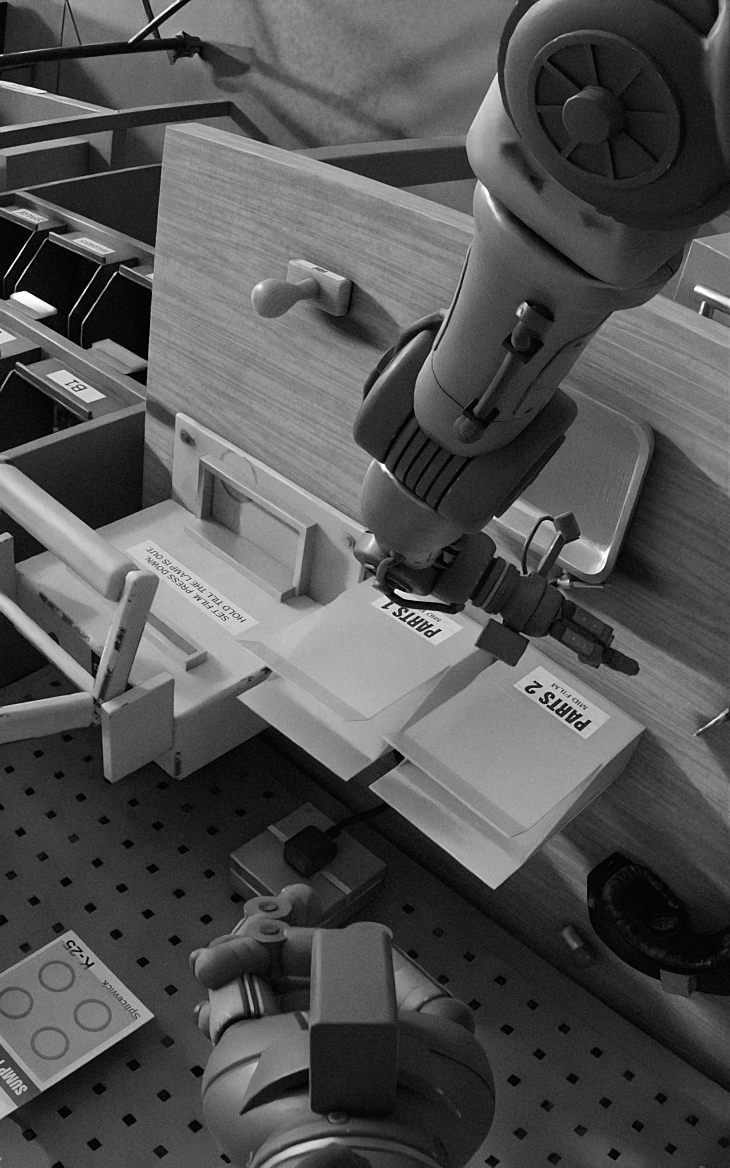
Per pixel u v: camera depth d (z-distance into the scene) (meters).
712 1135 0.803
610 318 0.675
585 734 0.770
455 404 0.441
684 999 0.867
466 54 1.625
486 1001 0.902
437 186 1.790
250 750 1.109
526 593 0.702
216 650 0.910
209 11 1.966
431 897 0.989
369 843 1.033
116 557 0.763
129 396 1.159
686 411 0.664
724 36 0.226
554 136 0.280
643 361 0.671
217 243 0.905
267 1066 0.178
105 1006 0.788
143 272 1.492
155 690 0.803
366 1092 0.162
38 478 1.052
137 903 0.932
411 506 0.526
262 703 0.834
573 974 0.958
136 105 2.238
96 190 1.854
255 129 2.024
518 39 0.268
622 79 0.250
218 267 0.916
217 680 0.881
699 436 0.664
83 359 1.200
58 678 1.147
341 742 0.810
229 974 0.221
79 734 1.087
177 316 0.983
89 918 0.908
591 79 0.256
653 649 0.757
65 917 0.904
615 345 0.681
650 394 0.677
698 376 0.647
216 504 1.039
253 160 0.834
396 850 1.030
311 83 1.876
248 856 0.934
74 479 1.093
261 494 0.969
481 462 0.468
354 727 0.825
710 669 0.728
